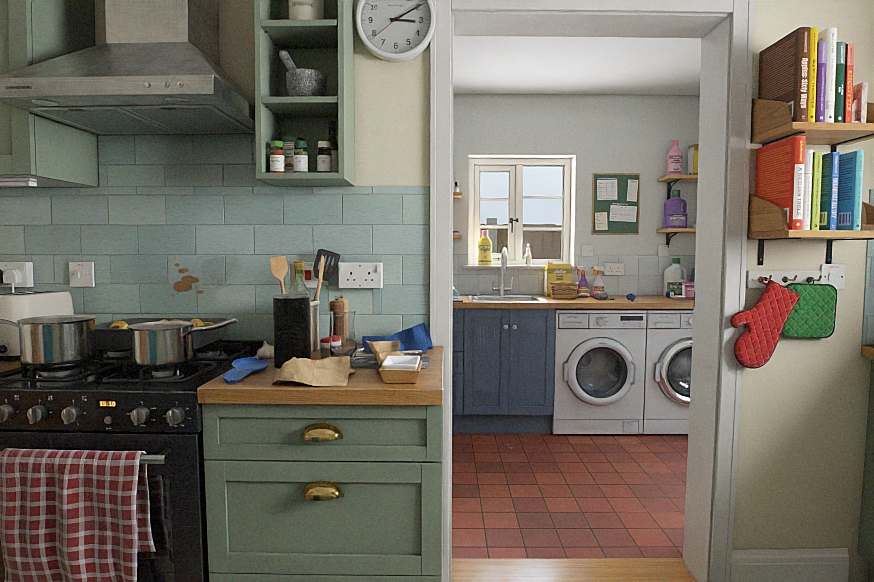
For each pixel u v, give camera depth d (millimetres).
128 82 1392
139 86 1393
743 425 1934
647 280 4223
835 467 1943
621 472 3103
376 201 1881
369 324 1912
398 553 1360
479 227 4384
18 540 1260
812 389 1923
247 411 1329
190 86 1392
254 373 1463
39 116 1596
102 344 1610
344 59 1669
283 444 1342
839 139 1767
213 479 1342
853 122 1690
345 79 1689
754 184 1874
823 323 1875
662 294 4230
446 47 1832
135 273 1904
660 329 3661
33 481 1245
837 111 1633
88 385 1359
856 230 1653
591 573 2115
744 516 1958
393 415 1327
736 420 1914
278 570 1358
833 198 1650
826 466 1943
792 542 1964
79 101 1448
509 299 4092
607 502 2730
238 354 1715
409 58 1837
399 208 1882
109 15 1618
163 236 1894
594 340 3633
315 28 1676
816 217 1654
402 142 1871
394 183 1881
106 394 1310
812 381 1921
